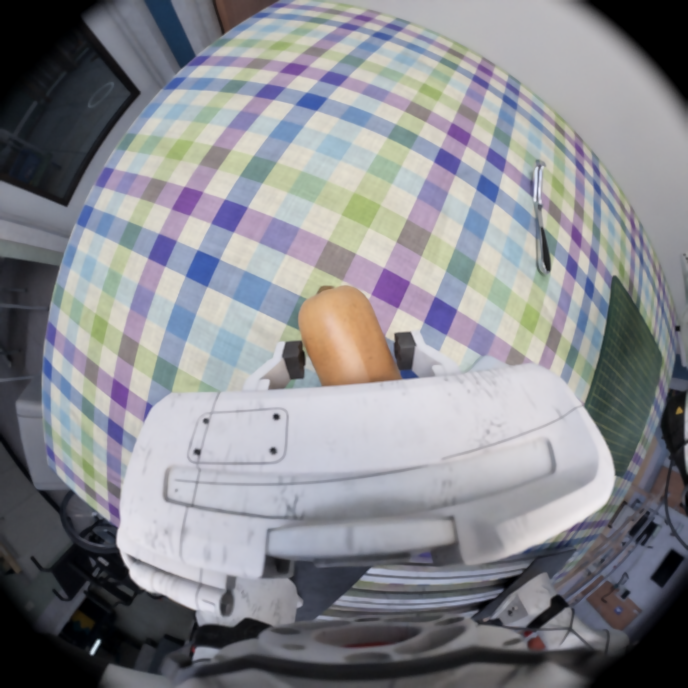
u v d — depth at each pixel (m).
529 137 0.263
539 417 0.072
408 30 0.219
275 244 0.256
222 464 0.072
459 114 0.252
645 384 0.358
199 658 0.091
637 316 0.326
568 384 0.314
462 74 0.241
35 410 0.312
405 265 0.270
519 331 0.292
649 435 0.406
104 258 0.233
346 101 0.239
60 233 0.601
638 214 0.298
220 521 0.056
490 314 0.286
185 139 0.226
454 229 0.271
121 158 0.215
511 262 0.282
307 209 0.255
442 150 0.258
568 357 0.308
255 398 0.095
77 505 1.118
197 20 0.276
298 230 0.257
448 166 0.261
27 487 0.864
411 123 0.250
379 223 0.263
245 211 0.249
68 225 0.648
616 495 0.412
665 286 0.348
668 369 0.389
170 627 1.381
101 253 0.231
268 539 0.053
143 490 0.061
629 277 0.315
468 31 0.185
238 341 0.264
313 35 0.212
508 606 0.323
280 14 0.192
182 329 0.256
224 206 0.245
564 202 0.281
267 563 0.060
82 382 0.246
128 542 0.052
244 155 0.239
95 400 0.251
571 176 0.277
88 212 0.219
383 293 0.272
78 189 0.599
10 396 0.941
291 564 0.068
